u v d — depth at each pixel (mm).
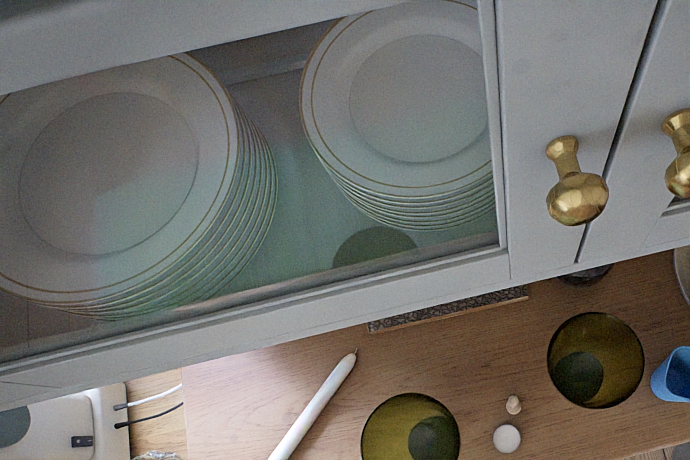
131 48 115
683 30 151
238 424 653
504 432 630
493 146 193
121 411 760
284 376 666
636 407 646
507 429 631
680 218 313
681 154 187
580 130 190
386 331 676
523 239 284
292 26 120
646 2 137
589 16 137
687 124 194
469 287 346
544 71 154
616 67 160
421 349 670
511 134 182
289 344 675
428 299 353
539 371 659
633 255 368
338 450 643
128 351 303
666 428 639
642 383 653
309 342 675
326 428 650
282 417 654
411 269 297
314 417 638
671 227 325
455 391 656
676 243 365
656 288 681
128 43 114
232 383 666
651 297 678
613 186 245
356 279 296
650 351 662
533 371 660
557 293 682
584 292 682
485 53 146
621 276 686
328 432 648
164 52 119
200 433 652
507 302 675
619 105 181
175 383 792
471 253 297
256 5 113
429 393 656
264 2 112
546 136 189
